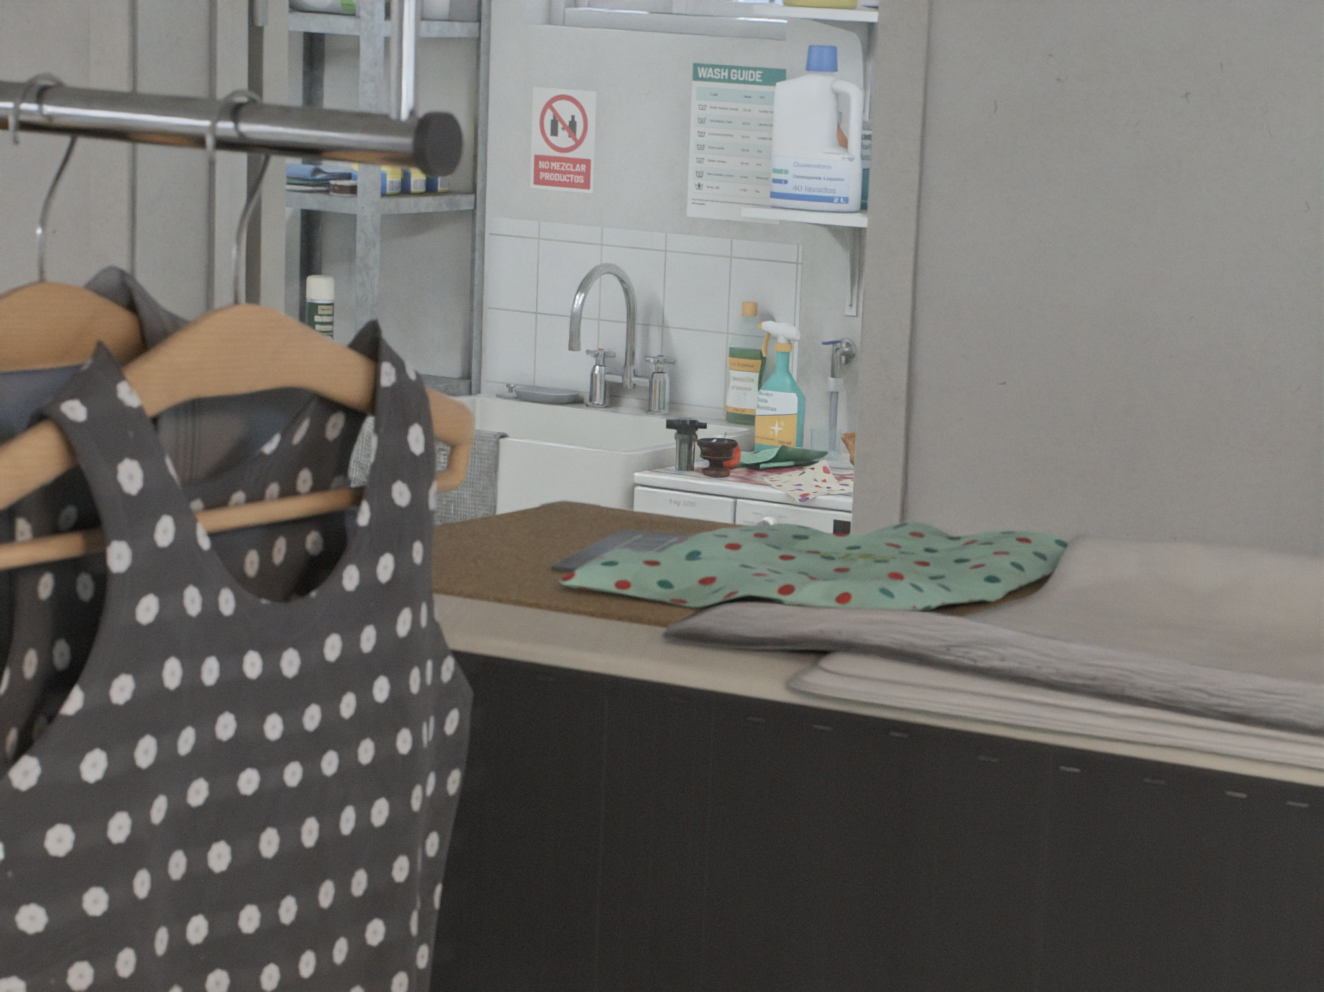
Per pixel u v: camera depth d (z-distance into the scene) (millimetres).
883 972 2087
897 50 3798
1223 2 3632
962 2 3766
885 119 3816
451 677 2039
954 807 2049
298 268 7930
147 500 1761
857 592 2273
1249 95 3632
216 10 4376
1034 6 3728
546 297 7636
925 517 3873
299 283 7893
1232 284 3669
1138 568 2379
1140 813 1995
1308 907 1956
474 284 7678
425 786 2033
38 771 1737
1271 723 1979
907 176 3814
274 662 1856
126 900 1777
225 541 1908
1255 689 2030
